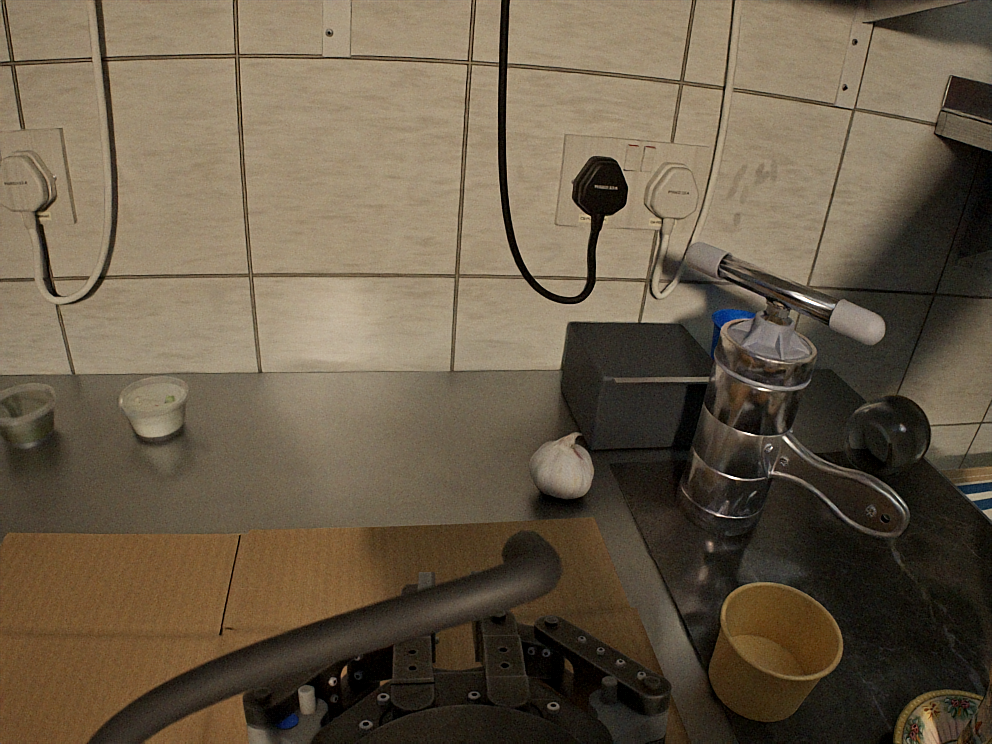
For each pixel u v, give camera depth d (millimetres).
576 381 624
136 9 488
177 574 415
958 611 434
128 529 454
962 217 709
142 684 340
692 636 412
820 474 444
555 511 516
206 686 69
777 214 674
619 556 477
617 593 436
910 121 640
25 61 490
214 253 606
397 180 600
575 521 496
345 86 551
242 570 425
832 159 651
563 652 216
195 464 527
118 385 620
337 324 663
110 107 523
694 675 388
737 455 465
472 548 464
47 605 376
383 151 585
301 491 512
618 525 507
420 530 475
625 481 551
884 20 581
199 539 445
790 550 487
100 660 349
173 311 627
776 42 582
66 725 310
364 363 689
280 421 592
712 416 472
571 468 508
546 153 608
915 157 662
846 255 712
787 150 639
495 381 685
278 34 520
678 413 584
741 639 401
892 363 803
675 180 606
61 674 336
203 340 647
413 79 557
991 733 281
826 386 735
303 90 547
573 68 572
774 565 472
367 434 586
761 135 628
